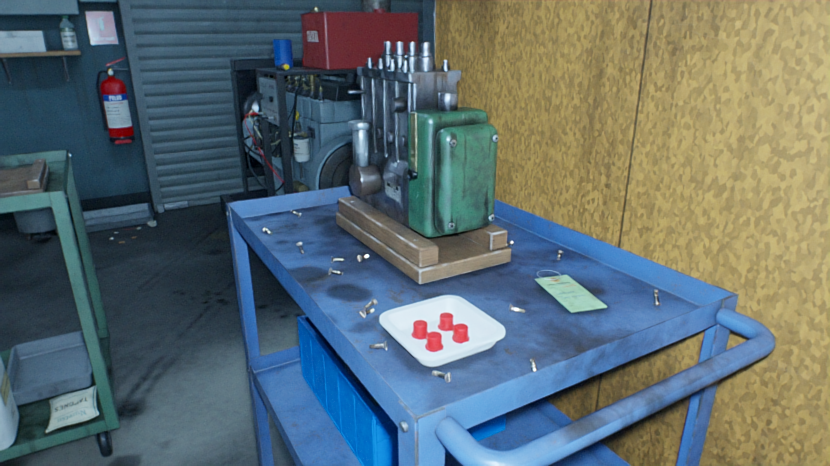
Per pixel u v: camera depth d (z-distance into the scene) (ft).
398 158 2.720
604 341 2.021
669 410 2.747
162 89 11.641
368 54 7.566
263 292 8.391
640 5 2.483
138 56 11.231
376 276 2.573
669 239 2.574
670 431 2.764
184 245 10.274
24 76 10.520
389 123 2.747
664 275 2.405
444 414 1.498
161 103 11.688
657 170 2.564
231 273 9.061
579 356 1.743
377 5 8.717
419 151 2.433
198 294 8.332
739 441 2.437
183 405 5.830
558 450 1.408
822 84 1.911
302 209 3.559
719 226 2.345
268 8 12.246
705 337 2.287
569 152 3.031
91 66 11.025
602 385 3.128
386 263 2.718
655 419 2.835
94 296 6.165
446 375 1.776
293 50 12.763
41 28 10.425
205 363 6.579
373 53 7.598
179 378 6.291
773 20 2.011
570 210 3.105
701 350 2.314
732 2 2.128
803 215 2.044
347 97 8.899
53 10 10.047
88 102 11.190
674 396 1.625
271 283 8.693
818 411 2.117
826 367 2.065
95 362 4.607
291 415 3.337
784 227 2.111
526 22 3.139
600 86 2.764
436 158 2.355
